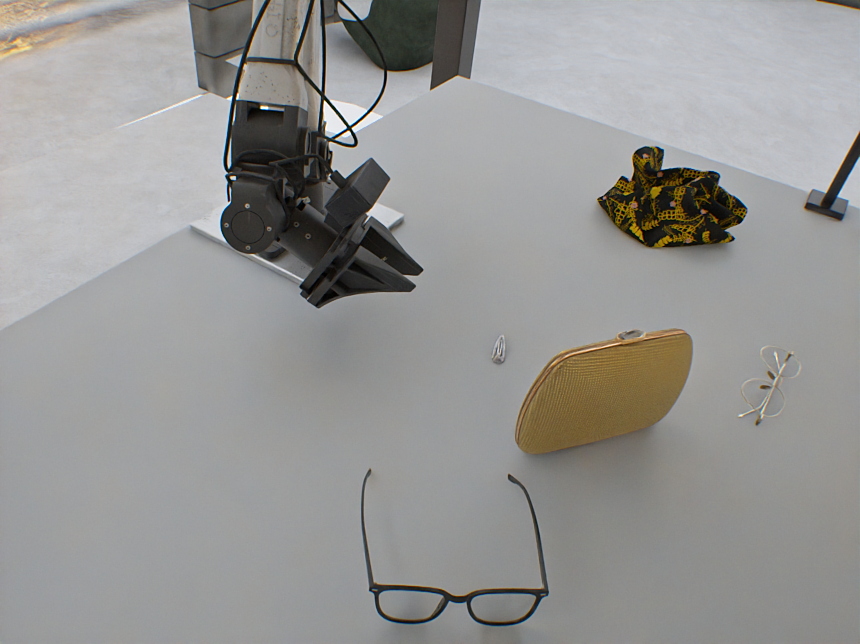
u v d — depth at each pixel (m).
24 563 0.573
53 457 0.654
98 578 0.569
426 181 1.108
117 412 0.701
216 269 0.890
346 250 0.747
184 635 0.541
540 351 0.827
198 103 2.988
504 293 0.906
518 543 0.629
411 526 0.632
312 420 0.716
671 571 0.621
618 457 0.715
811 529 0.669
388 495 0.655
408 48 2.996
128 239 2.132
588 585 0.604
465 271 0.935
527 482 0.681
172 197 2.347
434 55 2.023
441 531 0.631
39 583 0.561
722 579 0.620
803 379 0.832
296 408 0.726
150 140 2.673
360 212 0.711
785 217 1.125
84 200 2.296
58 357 0.750
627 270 0.971
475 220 1.034
